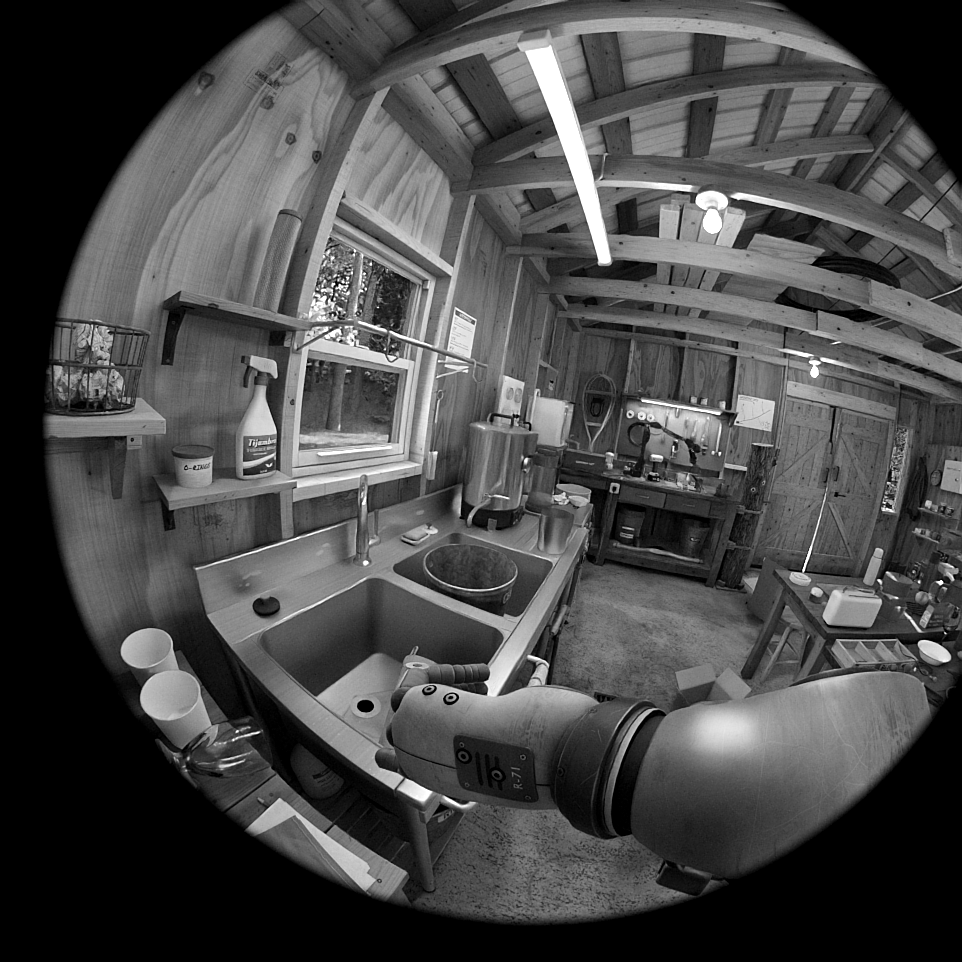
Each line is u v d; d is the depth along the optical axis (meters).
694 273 1.792
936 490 2.013
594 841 0.595
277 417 0.662
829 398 2.806
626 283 2.152
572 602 2.148
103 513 0.286
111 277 0.249
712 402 3.337
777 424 3.063
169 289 0.377
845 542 2.787
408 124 0.795
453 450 1.646
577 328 3.507
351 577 0.789
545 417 2.156
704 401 3.159
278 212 0.561
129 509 0.345
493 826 0.642
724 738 0.066
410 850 0.418
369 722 0.581
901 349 1.458
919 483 2.235
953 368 1.282
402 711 0.126
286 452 0.677
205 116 0.280
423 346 0.819
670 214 1.264
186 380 0.460
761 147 1.278
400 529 1.137
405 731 0.118
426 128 0.823
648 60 0.805
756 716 0.068
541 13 0.390
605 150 1.360
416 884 0.362
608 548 3.048
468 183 1.139
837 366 2.821
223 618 0.454
